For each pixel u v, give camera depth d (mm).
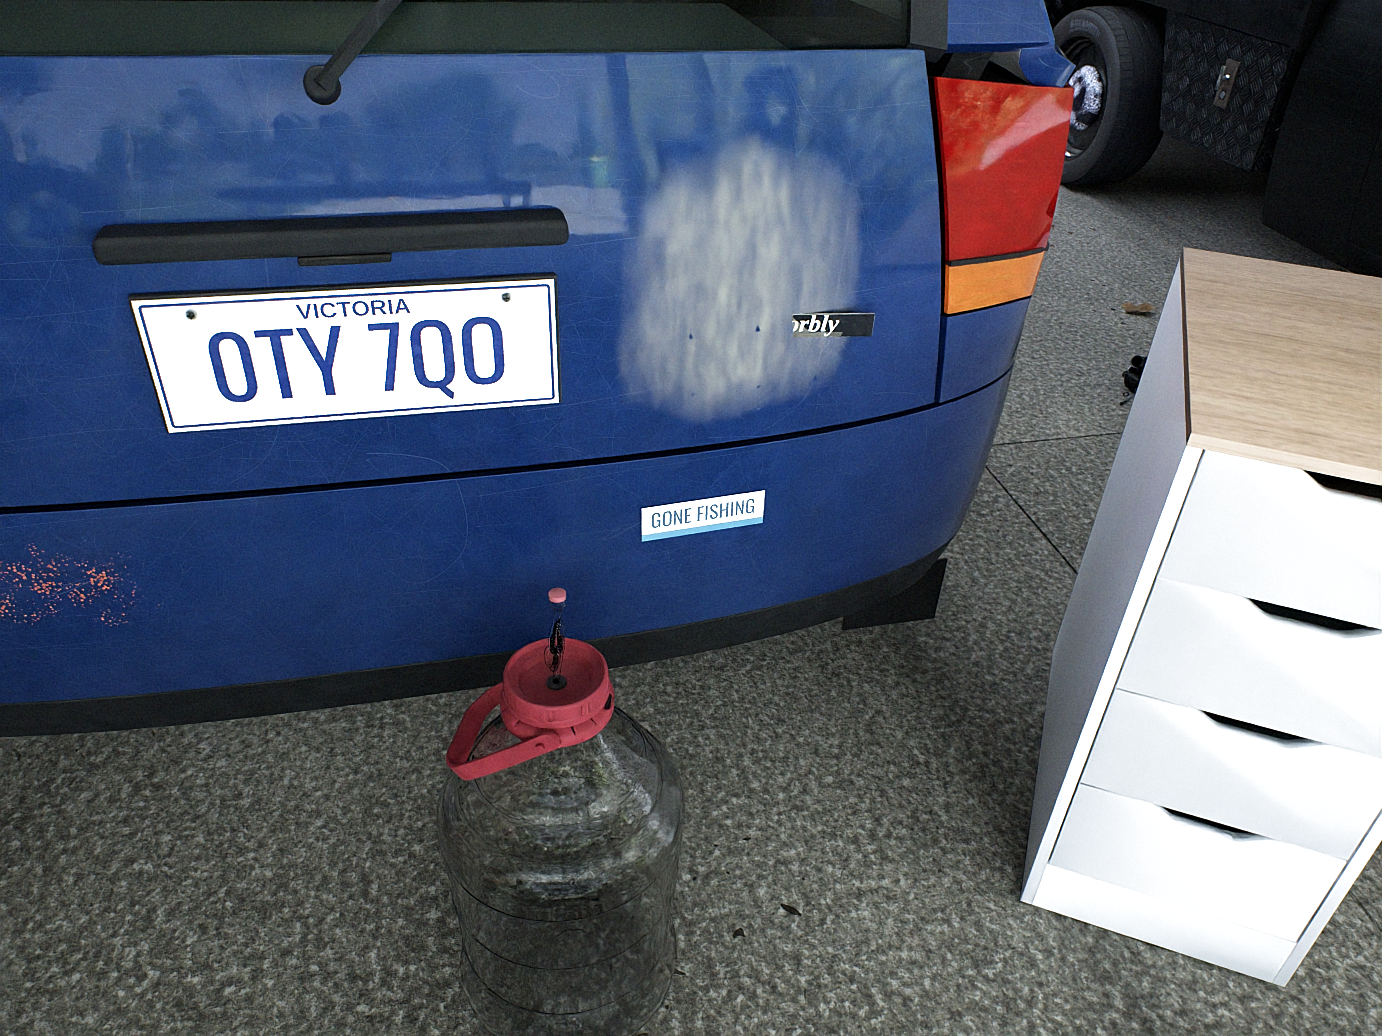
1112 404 2629
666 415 1123
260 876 1409
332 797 1522
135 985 1276
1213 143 3288
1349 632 1058
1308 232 3019
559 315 1024
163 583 1086
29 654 1110
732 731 1661
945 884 1443
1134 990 1325
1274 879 1246
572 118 942
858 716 1700
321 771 1561
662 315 1055
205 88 860
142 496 1031
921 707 1723
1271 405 1049
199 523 1060
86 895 1374
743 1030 1261
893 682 1769
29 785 1517
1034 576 2029
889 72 1029
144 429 990
